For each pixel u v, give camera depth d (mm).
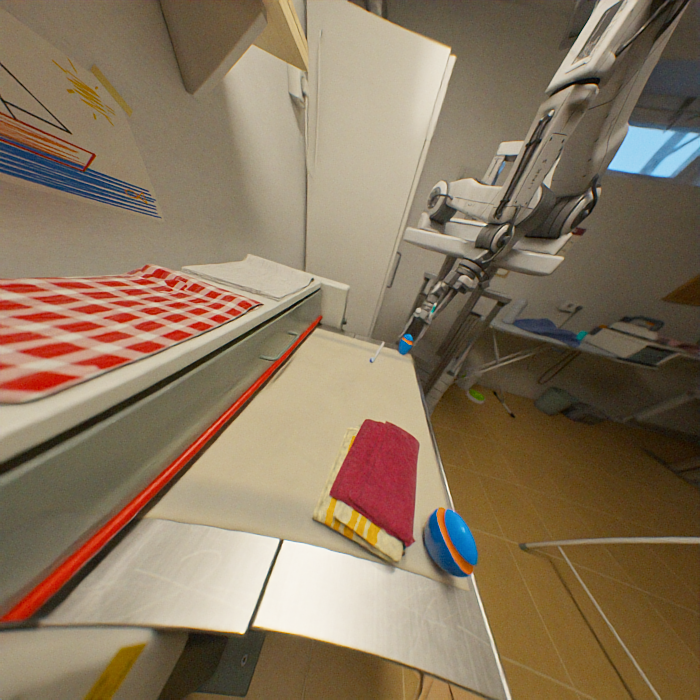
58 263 349
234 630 208
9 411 162
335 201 1043
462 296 1801
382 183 980
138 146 406
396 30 774
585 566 1074
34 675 116
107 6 366
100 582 218
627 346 1497
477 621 255
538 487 1371
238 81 578
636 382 2114
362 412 474
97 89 359
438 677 220
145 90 408
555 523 1202
